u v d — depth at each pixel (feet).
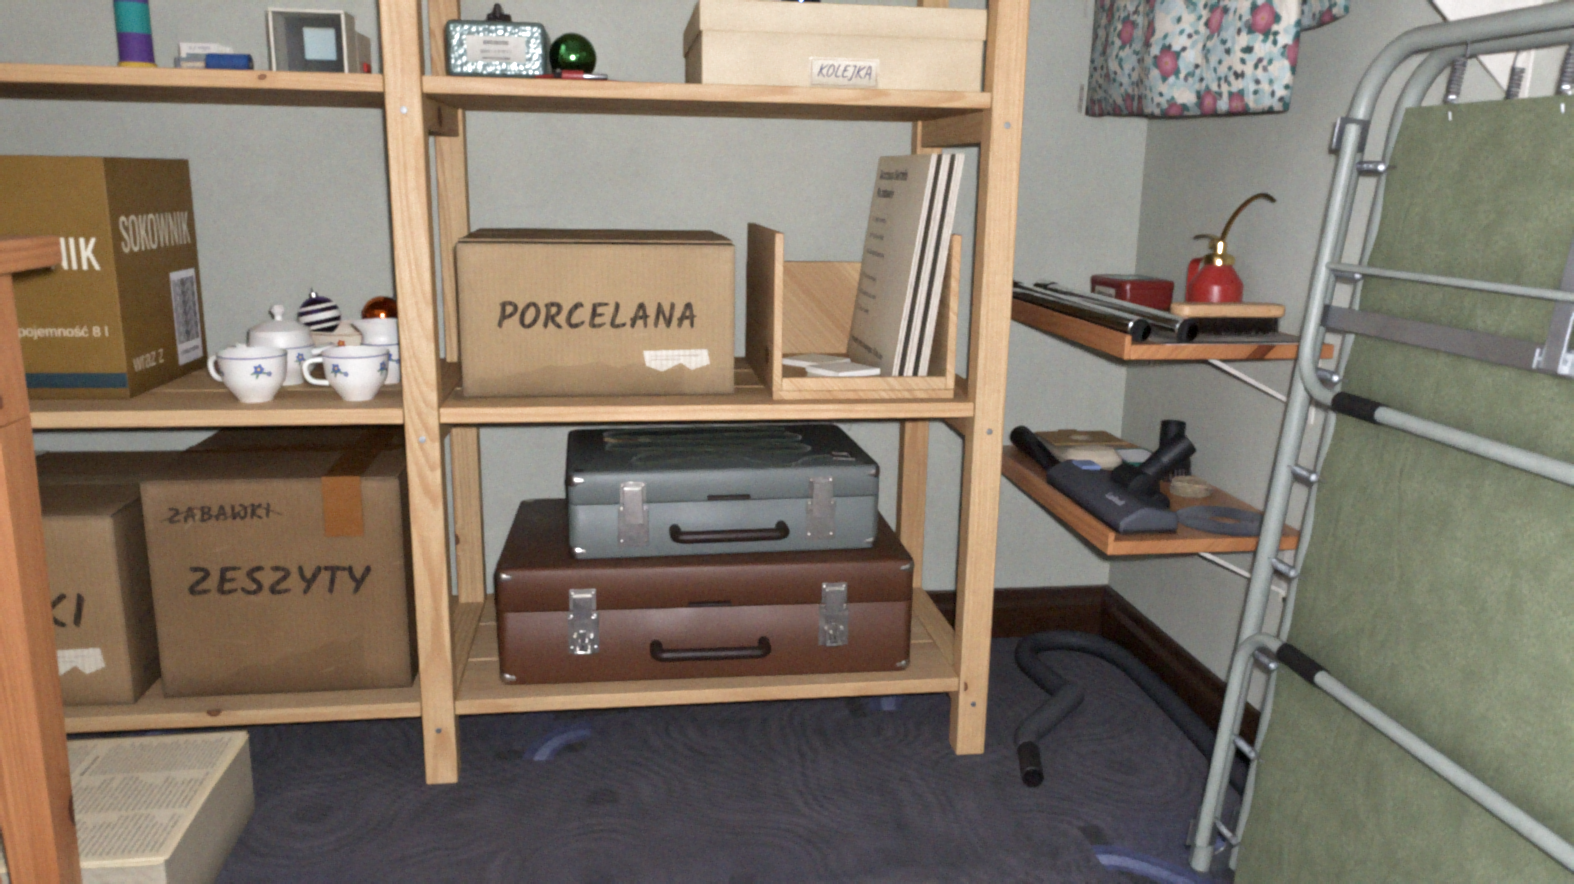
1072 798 5.153
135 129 5.690
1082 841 4.819
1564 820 2.848
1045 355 6.637
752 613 5.318
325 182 5.871
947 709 5.995
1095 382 6.719
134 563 5.018
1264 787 4.108
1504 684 3.060
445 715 5.101
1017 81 4.822
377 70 5.786
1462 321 3.325
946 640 5.872
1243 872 4.195
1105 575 7.015
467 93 4.534
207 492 4.893
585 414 4.890
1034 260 6.498
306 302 5.611
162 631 5.001
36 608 3.397
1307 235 4.940
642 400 5.035
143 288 4.988
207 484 4.887
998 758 5.497
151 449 6.049
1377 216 3.957
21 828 3.479
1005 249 4.980
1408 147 3.626
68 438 5.977
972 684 5.439
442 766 5.154
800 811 5.006
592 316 5.020
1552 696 2.906
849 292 6.139
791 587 5.312
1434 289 3.454
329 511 4.982
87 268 4.717
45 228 4.665
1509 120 3.224
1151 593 6.453
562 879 4.494
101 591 4.881
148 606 5.156
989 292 5.014
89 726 4.892
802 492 5.372
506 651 5.212
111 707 4.982
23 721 3.401
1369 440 3.692
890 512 6.721
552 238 4.964
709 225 6.196
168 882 3.980
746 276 6.066
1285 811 3.965
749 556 5.364
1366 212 4.549
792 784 5.227
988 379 5.104
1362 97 3.839
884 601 5.391
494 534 6.415
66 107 5.624
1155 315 4.892
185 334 5.425
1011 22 4.763
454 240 5.831
